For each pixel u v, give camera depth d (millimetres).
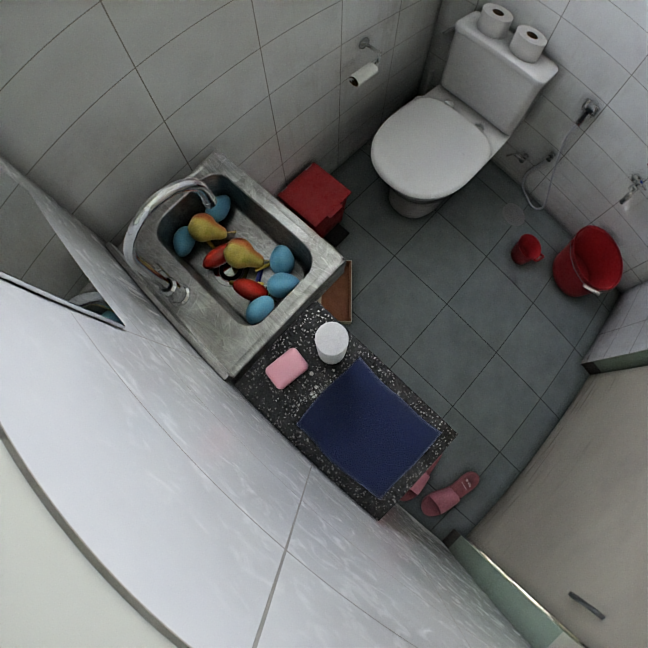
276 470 559
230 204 1056
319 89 1234
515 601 905
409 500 1662
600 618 634
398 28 1231
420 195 1382
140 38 584
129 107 713
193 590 175
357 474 859
